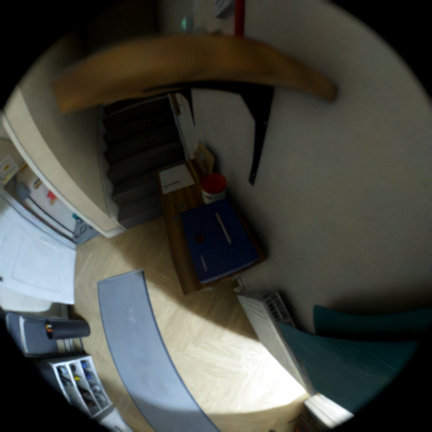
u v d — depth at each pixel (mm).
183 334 724
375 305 66
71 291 699
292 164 182
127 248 1150
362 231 97
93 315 659
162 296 906
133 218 1209
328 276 162
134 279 963
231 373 512
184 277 319
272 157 220
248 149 283
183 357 595
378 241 75
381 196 65
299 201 197
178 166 617
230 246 284
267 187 273
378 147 53
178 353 614
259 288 555
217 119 361
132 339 621
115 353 482
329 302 159
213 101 327
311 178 157
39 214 585
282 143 182
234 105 247
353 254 112
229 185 492
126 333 643
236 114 259
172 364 539
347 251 122
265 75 50
